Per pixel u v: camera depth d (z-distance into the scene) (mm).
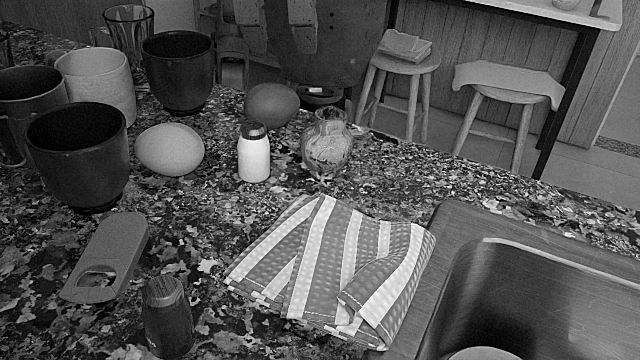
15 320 410
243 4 523
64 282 443
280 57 848
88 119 516
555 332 543
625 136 2456
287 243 481
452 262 488
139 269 460
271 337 412
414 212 545
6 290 432
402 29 2405
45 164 453
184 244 488
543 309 535
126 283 442
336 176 587
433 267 480
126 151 494
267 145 548
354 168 602
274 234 489
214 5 2611
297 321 426
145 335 382
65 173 456
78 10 2006
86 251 456
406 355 403
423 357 443
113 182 488
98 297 417
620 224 549
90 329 407
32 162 553
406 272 434
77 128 518
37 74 574
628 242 527
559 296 519
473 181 595
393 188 576
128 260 450
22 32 852
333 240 488
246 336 411
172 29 2544
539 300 532
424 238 481
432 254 493
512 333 569
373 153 629
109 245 463
